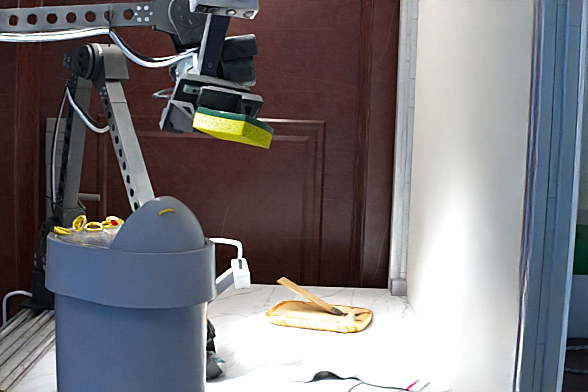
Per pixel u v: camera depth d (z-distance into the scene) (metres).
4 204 2.383
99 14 1.281
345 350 1.771
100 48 1.706
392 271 2.285
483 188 1.356
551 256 0.916
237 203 2.567
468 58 1.511
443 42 1.791
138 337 1.081
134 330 1.080
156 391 1.092
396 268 2.293
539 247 0.907
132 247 1.074
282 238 2.580
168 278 1.071
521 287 0.937
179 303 1.079
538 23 0.906
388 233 2.401
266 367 1.646
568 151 0.895
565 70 0.887
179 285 1.078
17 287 2.420
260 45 2.522
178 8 1.294
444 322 1.664
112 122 1.674
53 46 2.516
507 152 1.203
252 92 2.537
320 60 2.528
